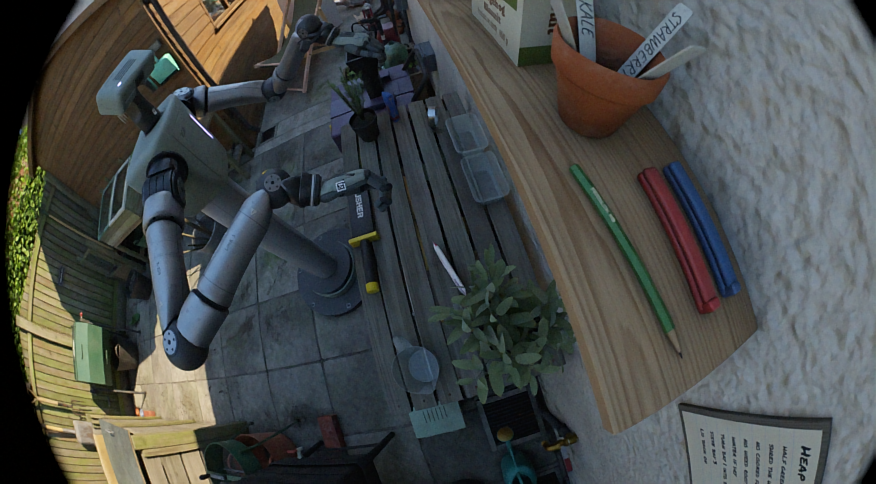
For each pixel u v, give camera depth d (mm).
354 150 830
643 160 188
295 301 1552
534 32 193
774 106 84
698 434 204
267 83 681
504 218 723
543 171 186
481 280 479
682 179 165
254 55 2035
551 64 230
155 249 302
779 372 108
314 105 2158
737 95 111
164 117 353
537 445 1226
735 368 163
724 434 160
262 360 1424
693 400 225
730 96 118
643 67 147
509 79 222
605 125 172
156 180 333
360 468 823
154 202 317
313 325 1499
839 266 57
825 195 63
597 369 142
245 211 364
